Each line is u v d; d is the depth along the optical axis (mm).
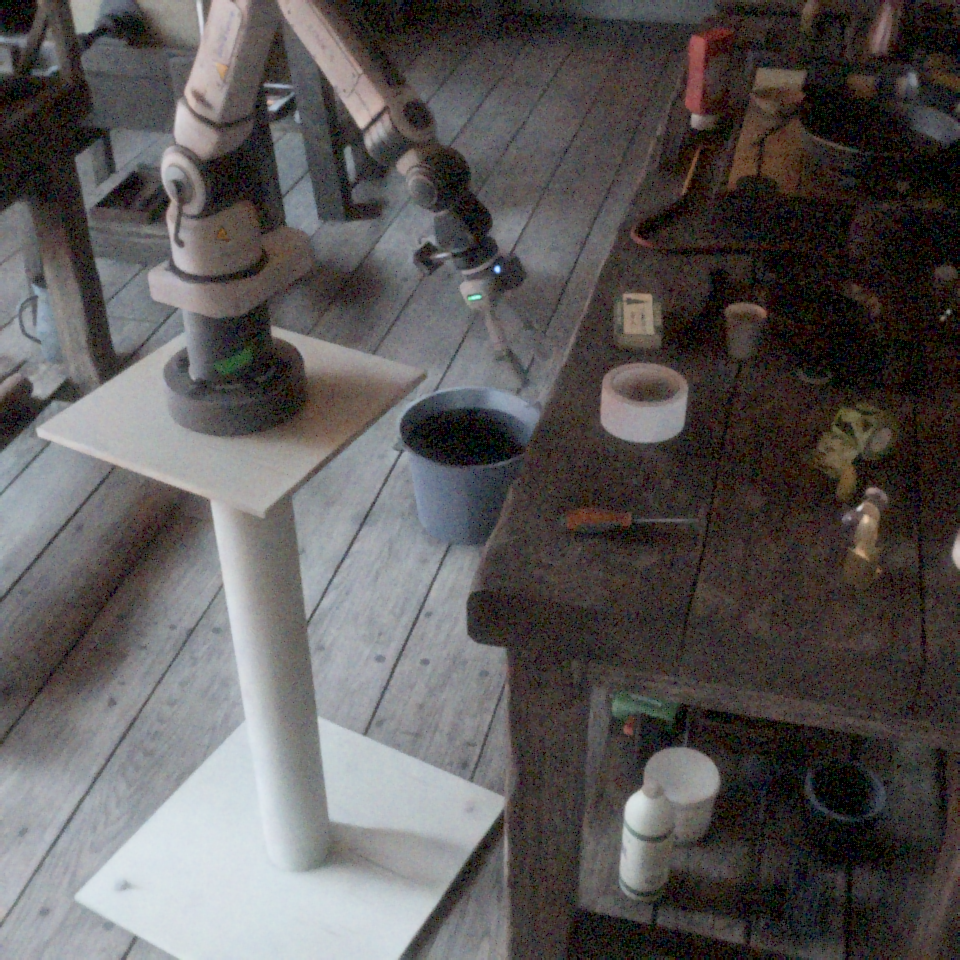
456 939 1935
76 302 2751
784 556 1327
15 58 3098
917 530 1361
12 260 3852
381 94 1142
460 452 2857
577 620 1280
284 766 1880
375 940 1920
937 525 1367
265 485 1423
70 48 2514
